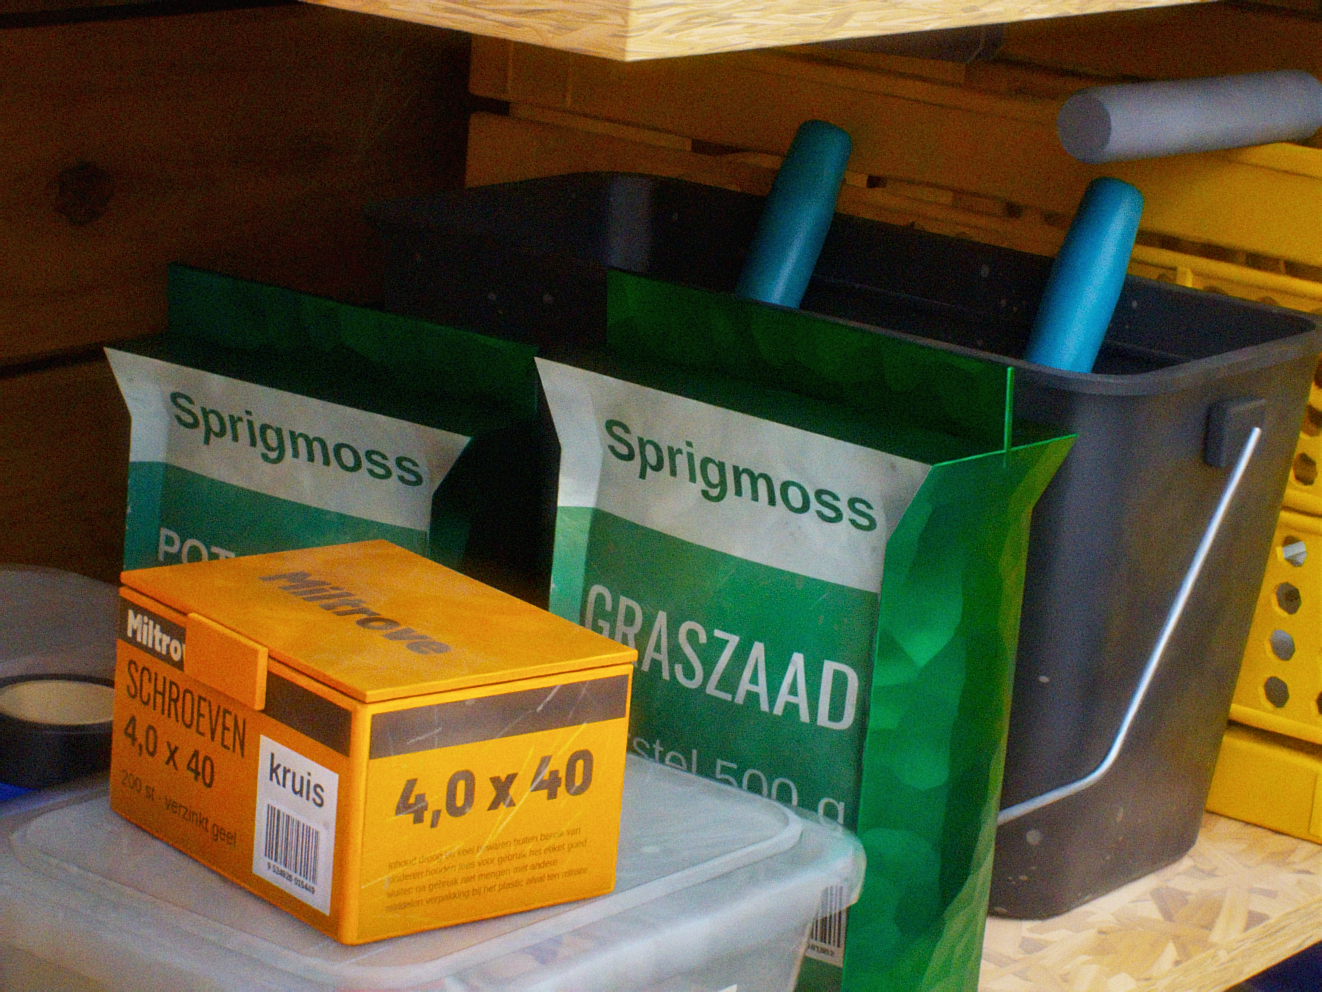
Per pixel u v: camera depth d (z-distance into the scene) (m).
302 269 1.528
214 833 0.993
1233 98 1.282
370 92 1.538
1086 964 1.216
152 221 1.454
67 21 1.408
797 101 1.427
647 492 1.151
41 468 1.435
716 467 1.130
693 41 0.917
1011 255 1.358
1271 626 1.346
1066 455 1.187
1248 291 1.331
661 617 1.147
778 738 1.124
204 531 1.255
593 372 1.149
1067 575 1.200
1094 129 1.233
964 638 1.107
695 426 1.129
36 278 1.411
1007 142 1.376
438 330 1.224
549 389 1.163
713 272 1.432
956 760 1.114
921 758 1.107
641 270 1.450
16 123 1.386
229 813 0.986
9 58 1.376
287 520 1.234
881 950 1.122
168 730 1.005
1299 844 1.344
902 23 0.987
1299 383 1.271
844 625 1.108
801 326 1.135
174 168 1.457
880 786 1.105
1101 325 1.316
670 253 1.443
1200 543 1.215
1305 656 1.339
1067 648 1.209
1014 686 1.218
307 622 0.988
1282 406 1.266
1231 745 1.359
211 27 1.457
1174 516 1.227
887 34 0.984
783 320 1.139
